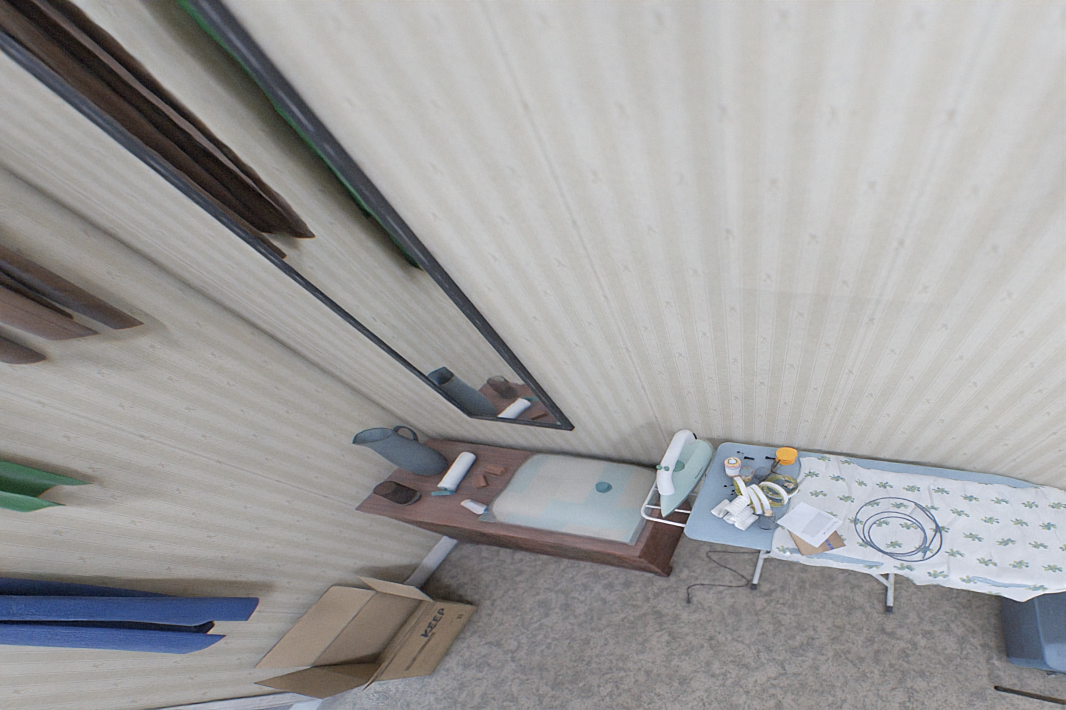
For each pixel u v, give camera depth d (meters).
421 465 1.227
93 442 0.769
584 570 1.621
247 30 0.400
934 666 1.381
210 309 0.869
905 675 1.365
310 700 1.286
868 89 0.360
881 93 0.361
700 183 0.462
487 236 0.584
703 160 0.439
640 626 1.480
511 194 0.516
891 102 0.366
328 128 0.477
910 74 0.346
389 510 1.225
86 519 0.784
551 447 1.352
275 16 0.385
